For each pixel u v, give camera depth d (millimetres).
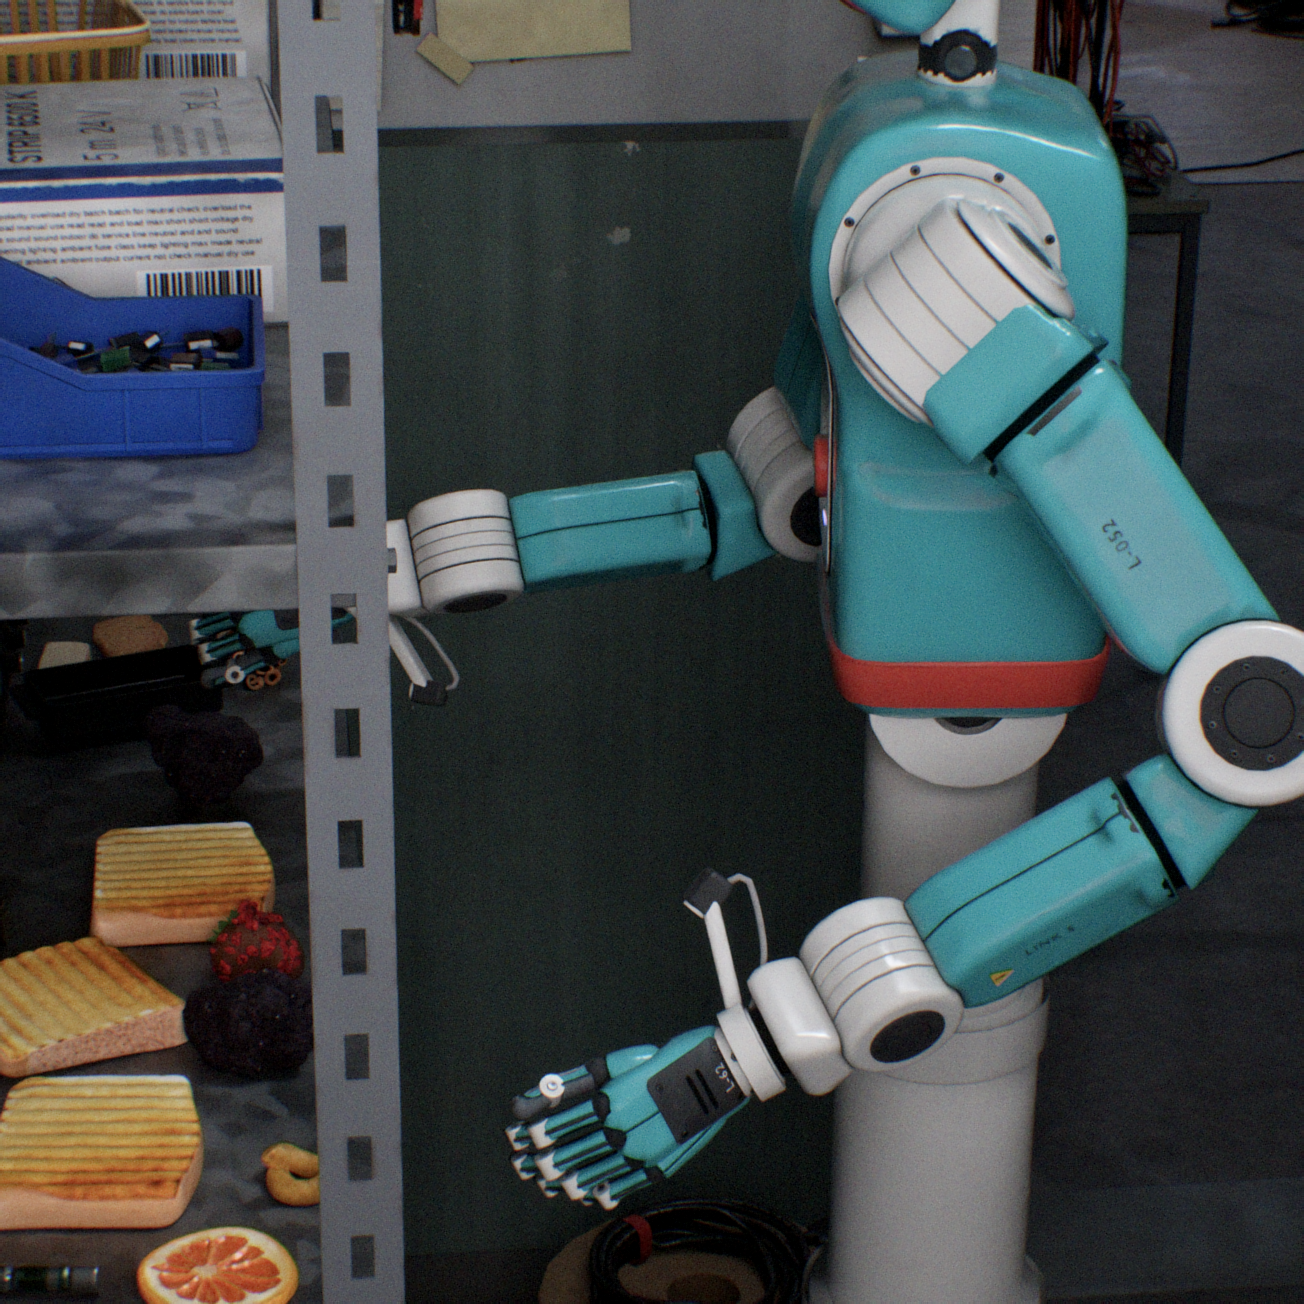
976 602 1606
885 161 1528
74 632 2226
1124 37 7917
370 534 1294
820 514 1708
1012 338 1438
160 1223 1566
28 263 1516
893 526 1590
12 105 1632
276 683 2149
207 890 1839
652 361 2717
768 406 1881
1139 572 1440
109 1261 1544
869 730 1719
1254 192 6675
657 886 2912
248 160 1538
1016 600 1605
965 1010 1747
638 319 2701
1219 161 6881
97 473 1368
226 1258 1537
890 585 1603
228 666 1891
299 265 1248
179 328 1469
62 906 1866
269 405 1447
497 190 2645
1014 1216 1811
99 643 2200
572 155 2640
